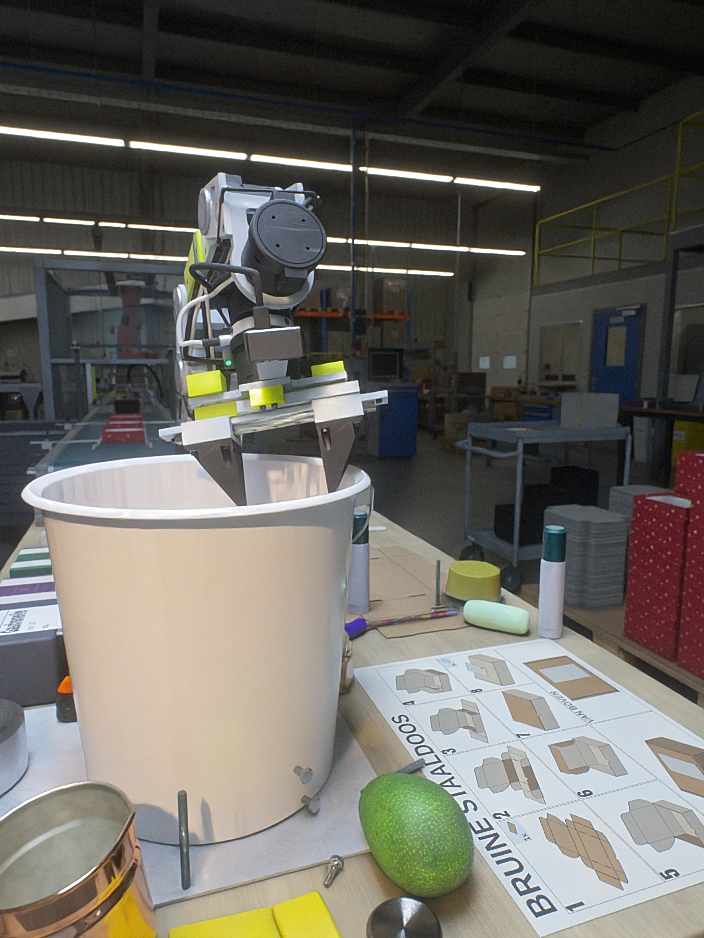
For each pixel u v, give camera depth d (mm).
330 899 429
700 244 6160
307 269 495
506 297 17936
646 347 8532
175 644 432
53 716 647
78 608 451
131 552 419
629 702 682
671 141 12358
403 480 6857
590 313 9543
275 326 550
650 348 8467
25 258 17299
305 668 482
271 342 472
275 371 531
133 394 6430
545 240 16248
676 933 404
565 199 15429
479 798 529
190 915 416
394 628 871
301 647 474
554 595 834
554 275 15971
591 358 9553
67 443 2772
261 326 485
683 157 12111
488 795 533
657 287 8303
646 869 455
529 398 6970
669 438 5385
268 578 441
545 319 10591
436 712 662
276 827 492
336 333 18986
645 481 6836
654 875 449
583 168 14769
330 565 486
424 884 404
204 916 416
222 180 537
